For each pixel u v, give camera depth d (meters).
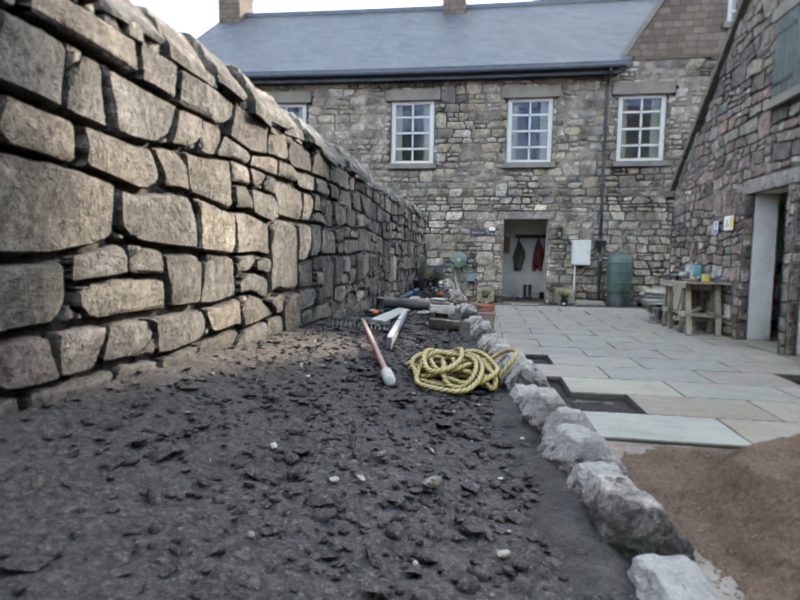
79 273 1.461
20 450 1.121
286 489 1.128
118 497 1.011
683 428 3.900
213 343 2.189
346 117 14.226
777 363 6.403
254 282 2.547
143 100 1.702
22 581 0.755
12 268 1.248
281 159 2.906
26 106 1.291
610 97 13.404
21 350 1.274
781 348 7.014
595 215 13.619
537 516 1.185
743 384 5.307
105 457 1.147
